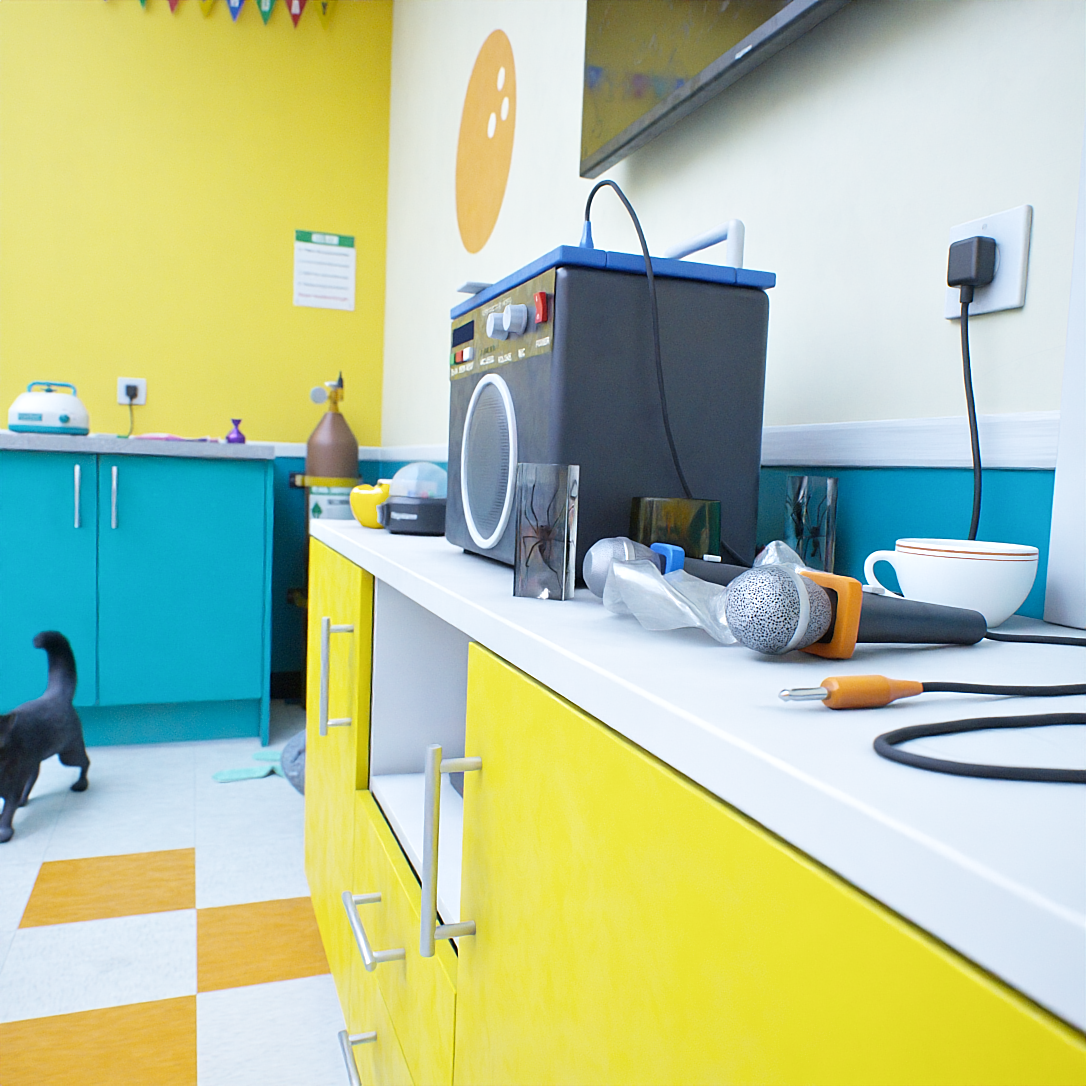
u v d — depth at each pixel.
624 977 0.464
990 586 0.673
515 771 0.623
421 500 1.392
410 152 3.029
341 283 3.338
